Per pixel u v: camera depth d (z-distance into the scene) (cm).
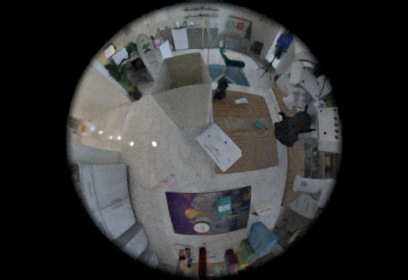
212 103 37.6
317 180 13.8
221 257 16.6
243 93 39.8
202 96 17.5
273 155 32.1
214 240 22.2
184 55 18.5
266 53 138.2
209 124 35.4
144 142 109.1
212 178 30.5
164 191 28.9
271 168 31.0
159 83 17.1
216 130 34.0
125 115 121.3
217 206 27.0
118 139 109.8
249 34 108.0
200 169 31.3
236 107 37.4
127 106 126.6
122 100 111.8
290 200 27.6
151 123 116.0
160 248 57.9
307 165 76.9
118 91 85.1
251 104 38.1
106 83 54.7
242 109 37.2
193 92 15.7
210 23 95.8
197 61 22.0
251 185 29.5
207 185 29.9
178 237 22.4
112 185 56.4
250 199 27.7
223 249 19.5
